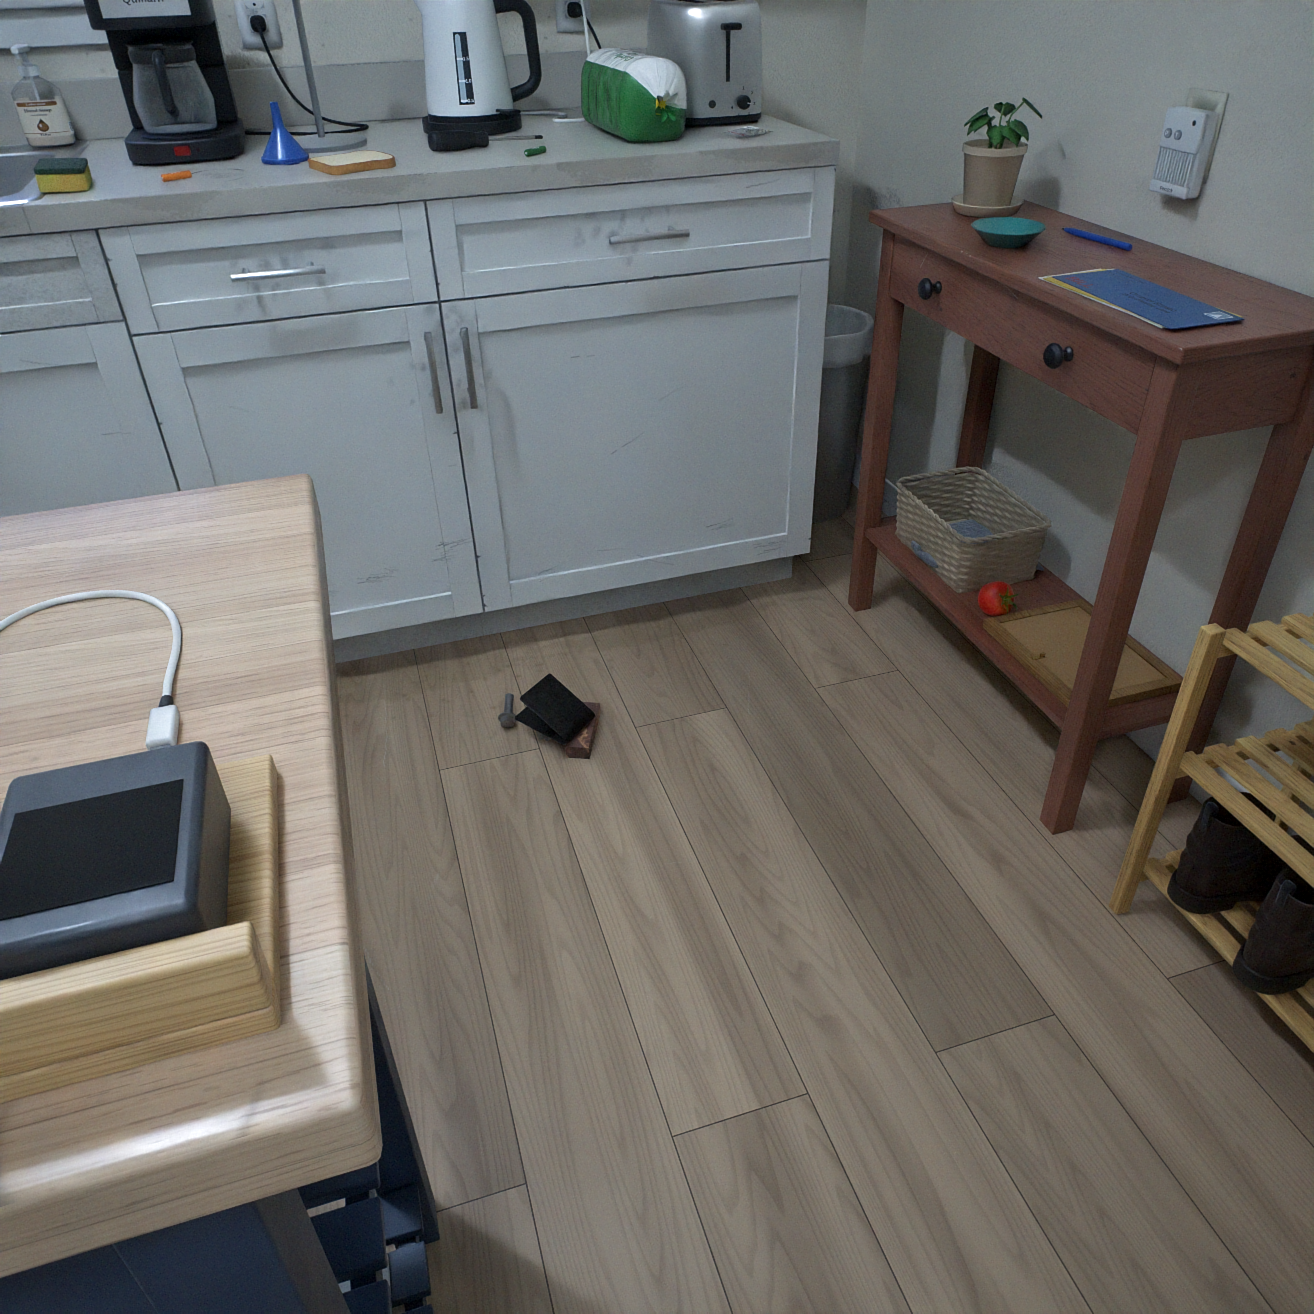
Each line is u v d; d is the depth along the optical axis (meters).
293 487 0.699
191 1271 0.381
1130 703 1.608
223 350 1.625
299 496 0.687
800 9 2.187
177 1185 0.321
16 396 1.577
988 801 1.721
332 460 1.780
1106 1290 1.103
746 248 1.794
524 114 2.056
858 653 2.080
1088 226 1.659
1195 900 1.390
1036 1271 1.120
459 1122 1.275
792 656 2.077
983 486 2.037
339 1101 0.329
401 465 1.823
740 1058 1.339
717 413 1.958
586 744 1.825
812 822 1.690
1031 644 1.717
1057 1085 1.298
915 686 1.986
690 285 1.799
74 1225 0.317
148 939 0.330
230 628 0.556
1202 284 1.383
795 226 1.808
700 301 1.820
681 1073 1.323
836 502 2.531
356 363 1.705
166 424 1.658
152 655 0.537
